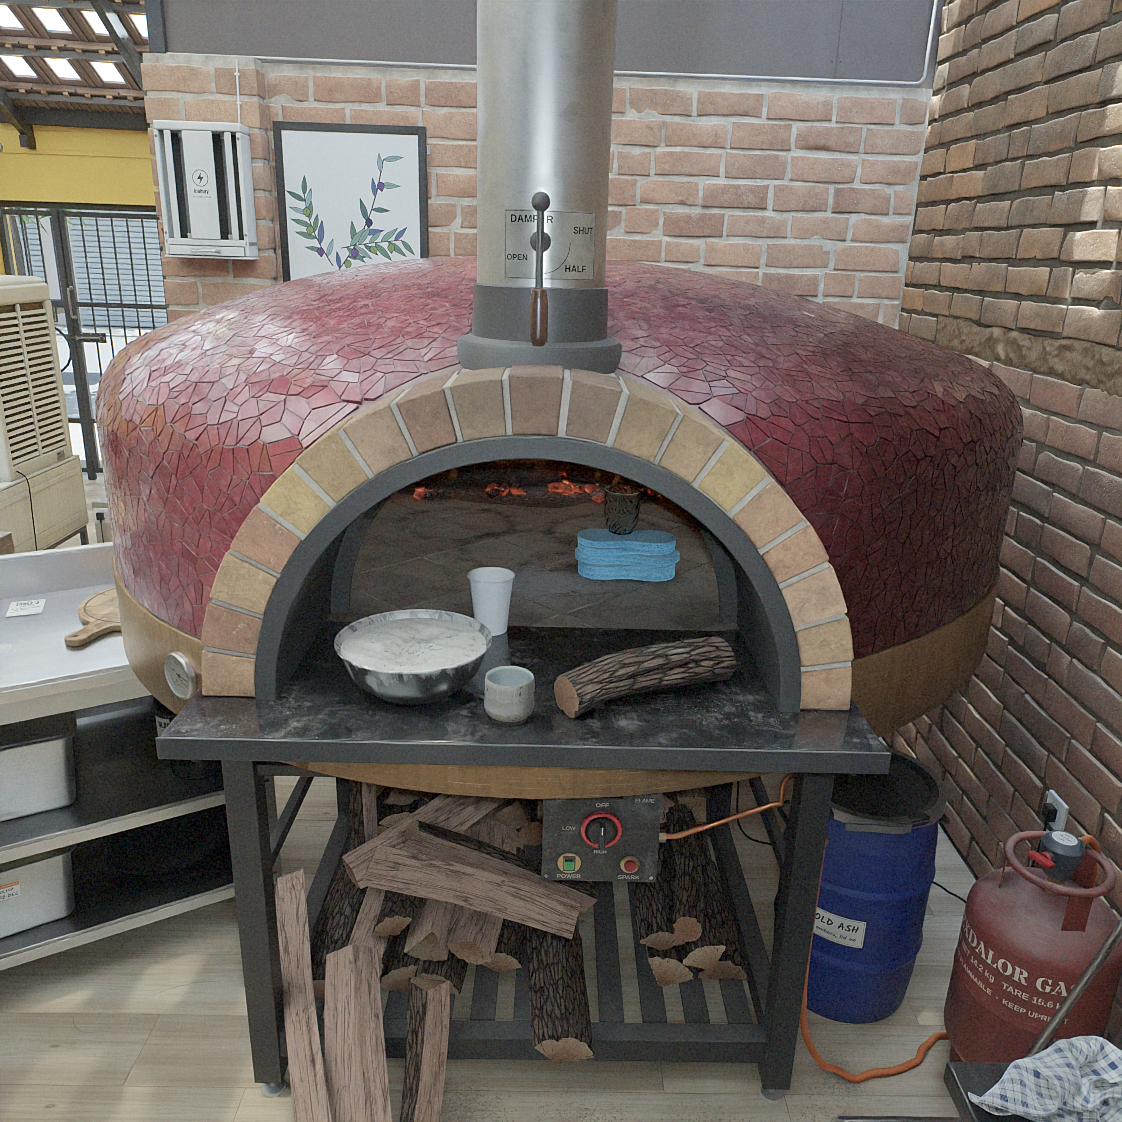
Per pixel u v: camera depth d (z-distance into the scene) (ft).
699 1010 6.743
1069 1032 6.195
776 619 4.649
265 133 10.852
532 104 4.358
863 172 11.129
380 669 4.614
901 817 6.764
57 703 6.732
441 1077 6.338
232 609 4.627
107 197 20.489
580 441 4.346
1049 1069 3.423
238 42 10.688
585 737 4.501
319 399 4.776
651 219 11.268
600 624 5.869
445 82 10.746
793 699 4.797
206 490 5.042
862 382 5.386
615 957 7.221
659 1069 6.926
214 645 4.672
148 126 19.770
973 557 6.119
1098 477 7.319
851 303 11.625
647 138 10.968
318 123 10.786
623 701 4.874
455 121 10.893
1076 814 7.489
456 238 11.306
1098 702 7.229
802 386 5.129
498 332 4.731
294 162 10.927
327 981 6.491
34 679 6.590
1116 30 7.236
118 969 7.691
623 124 10.918
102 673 6.805
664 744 4.462
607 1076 6.852
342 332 5.305
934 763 10.260
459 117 10.881
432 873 6.899
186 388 5.190
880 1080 6.898
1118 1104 3.342
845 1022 7.377
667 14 10.657
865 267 11.482
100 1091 6.593
